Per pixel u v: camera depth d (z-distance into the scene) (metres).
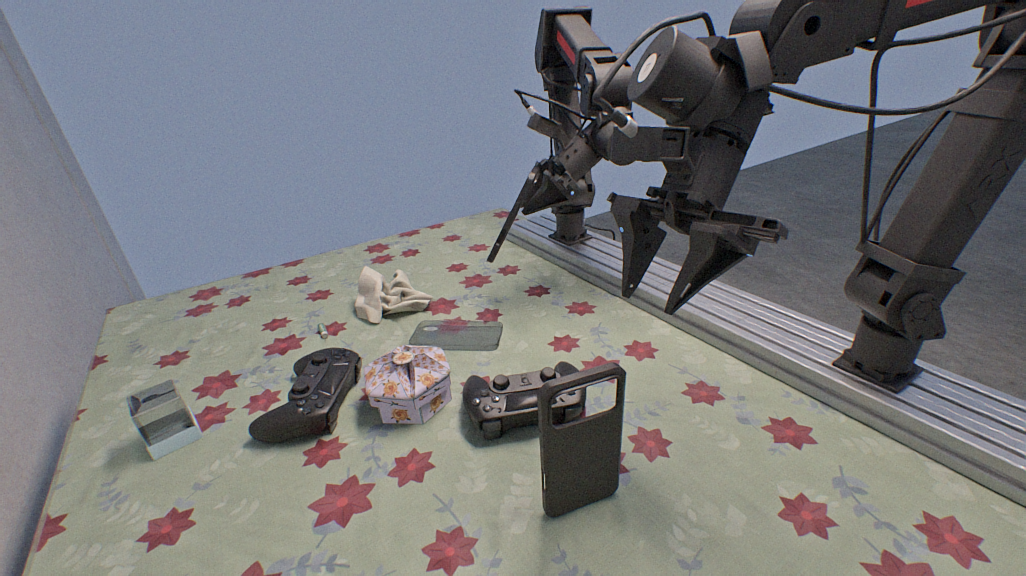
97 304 1.602
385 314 0.831
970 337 1.915
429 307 0.857
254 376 0.701
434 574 0.417
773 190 3.825
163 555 0.451
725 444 0.528
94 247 1.817
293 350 0.758
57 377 1.120
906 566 0.398
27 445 0.897
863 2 0.350
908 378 0.538
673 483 0.486
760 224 0.354
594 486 0.456
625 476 0.498
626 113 0.684
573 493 0.449
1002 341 1.879
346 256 1.105
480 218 1.291
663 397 0.603
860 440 0.521
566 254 0.940
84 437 0.606
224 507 0.495
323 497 0.499
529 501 0.478
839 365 0.569
